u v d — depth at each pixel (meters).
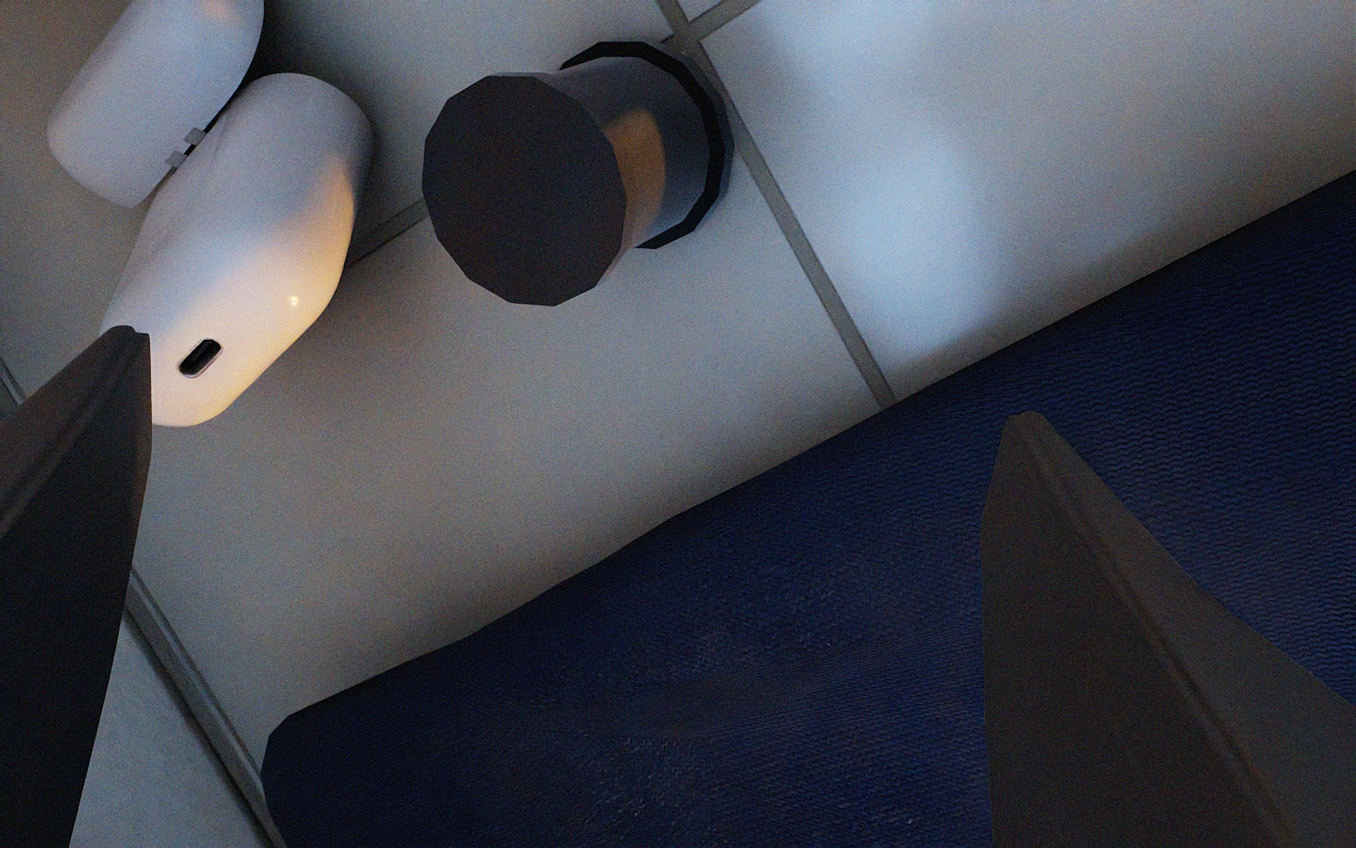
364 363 0.262
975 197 0.210
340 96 0.238
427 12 0.235
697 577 0.220
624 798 0.241
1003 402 0.195
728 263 0.228
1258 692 0.106
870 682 0.217
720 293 0.230
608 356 0.242
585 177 0.196
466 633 0.273
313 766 0.261
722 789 0.235
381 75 0.242
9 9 0.268
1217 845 0.100
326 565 0.281
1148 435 0.189
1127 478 0.192
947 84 0.206
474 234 0.206
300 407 0.271
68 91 0.247
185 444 0.286
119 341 0.130
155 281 0.221
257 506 0.283
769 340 0.229
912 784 0.223
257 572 0.289
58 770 0.122
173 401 0.229
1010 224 0.209
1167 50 0.194
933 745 0.219
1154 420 0.188
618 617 0.227
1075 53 0.198
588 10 0.224
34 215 0.282
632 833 0.244
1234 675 0.107
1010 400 0.195
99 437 0.121
